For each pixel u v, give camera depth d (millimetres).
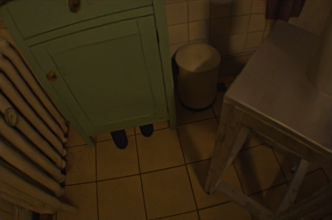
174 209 806
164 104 875
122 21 565
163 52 676
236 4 893
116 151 1002
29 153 620
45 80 665
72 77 689
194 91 984
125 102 835
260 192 800
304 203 443
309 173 809
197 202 813
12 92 580
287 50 420
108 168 949
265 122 339
